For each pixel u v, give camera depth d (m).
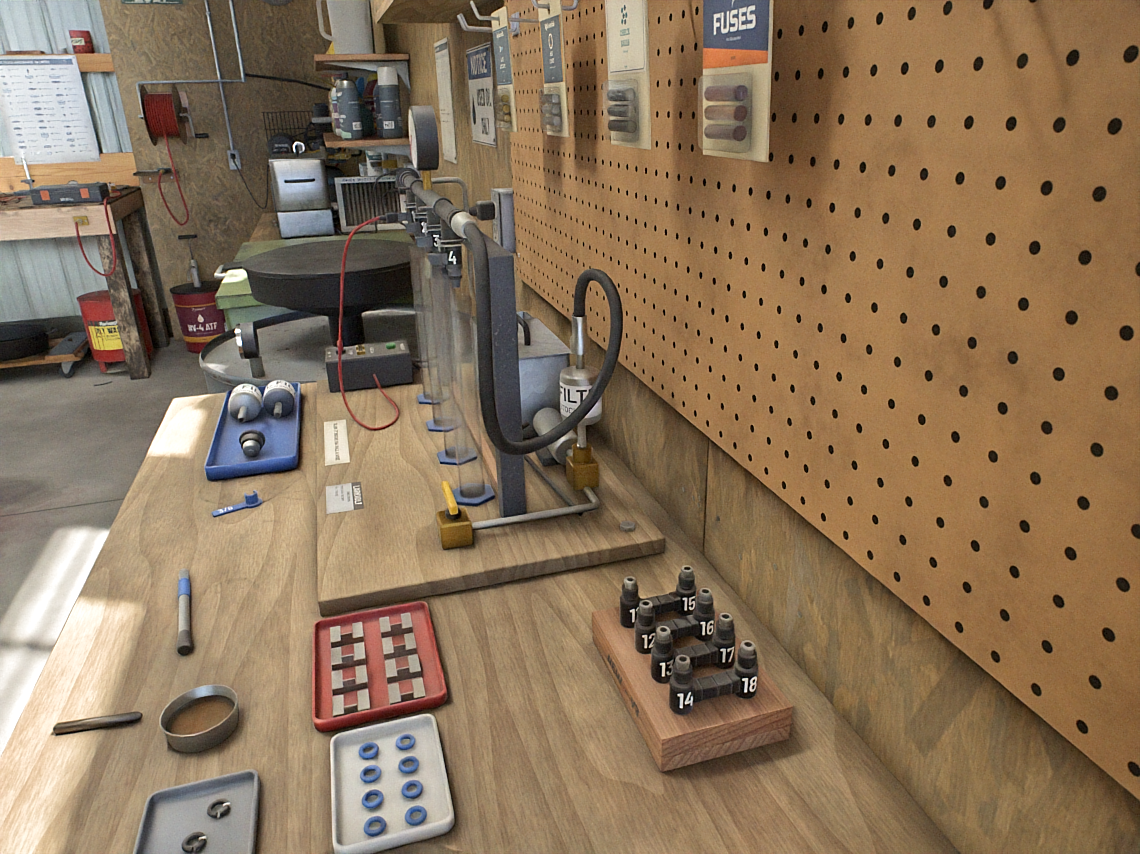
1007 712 0.428
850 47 0.447
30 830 0.512
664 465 0.869
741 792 0.525
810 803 0.515
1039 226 0.343
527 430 1.031
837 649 0.582
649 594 0.736
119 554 0.827
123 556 0.823
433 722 0.575
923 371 0.425
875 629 0.534
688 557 0.793
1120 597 0.329
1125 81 0.299
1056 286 0.339
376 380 1.215
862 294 0.466
